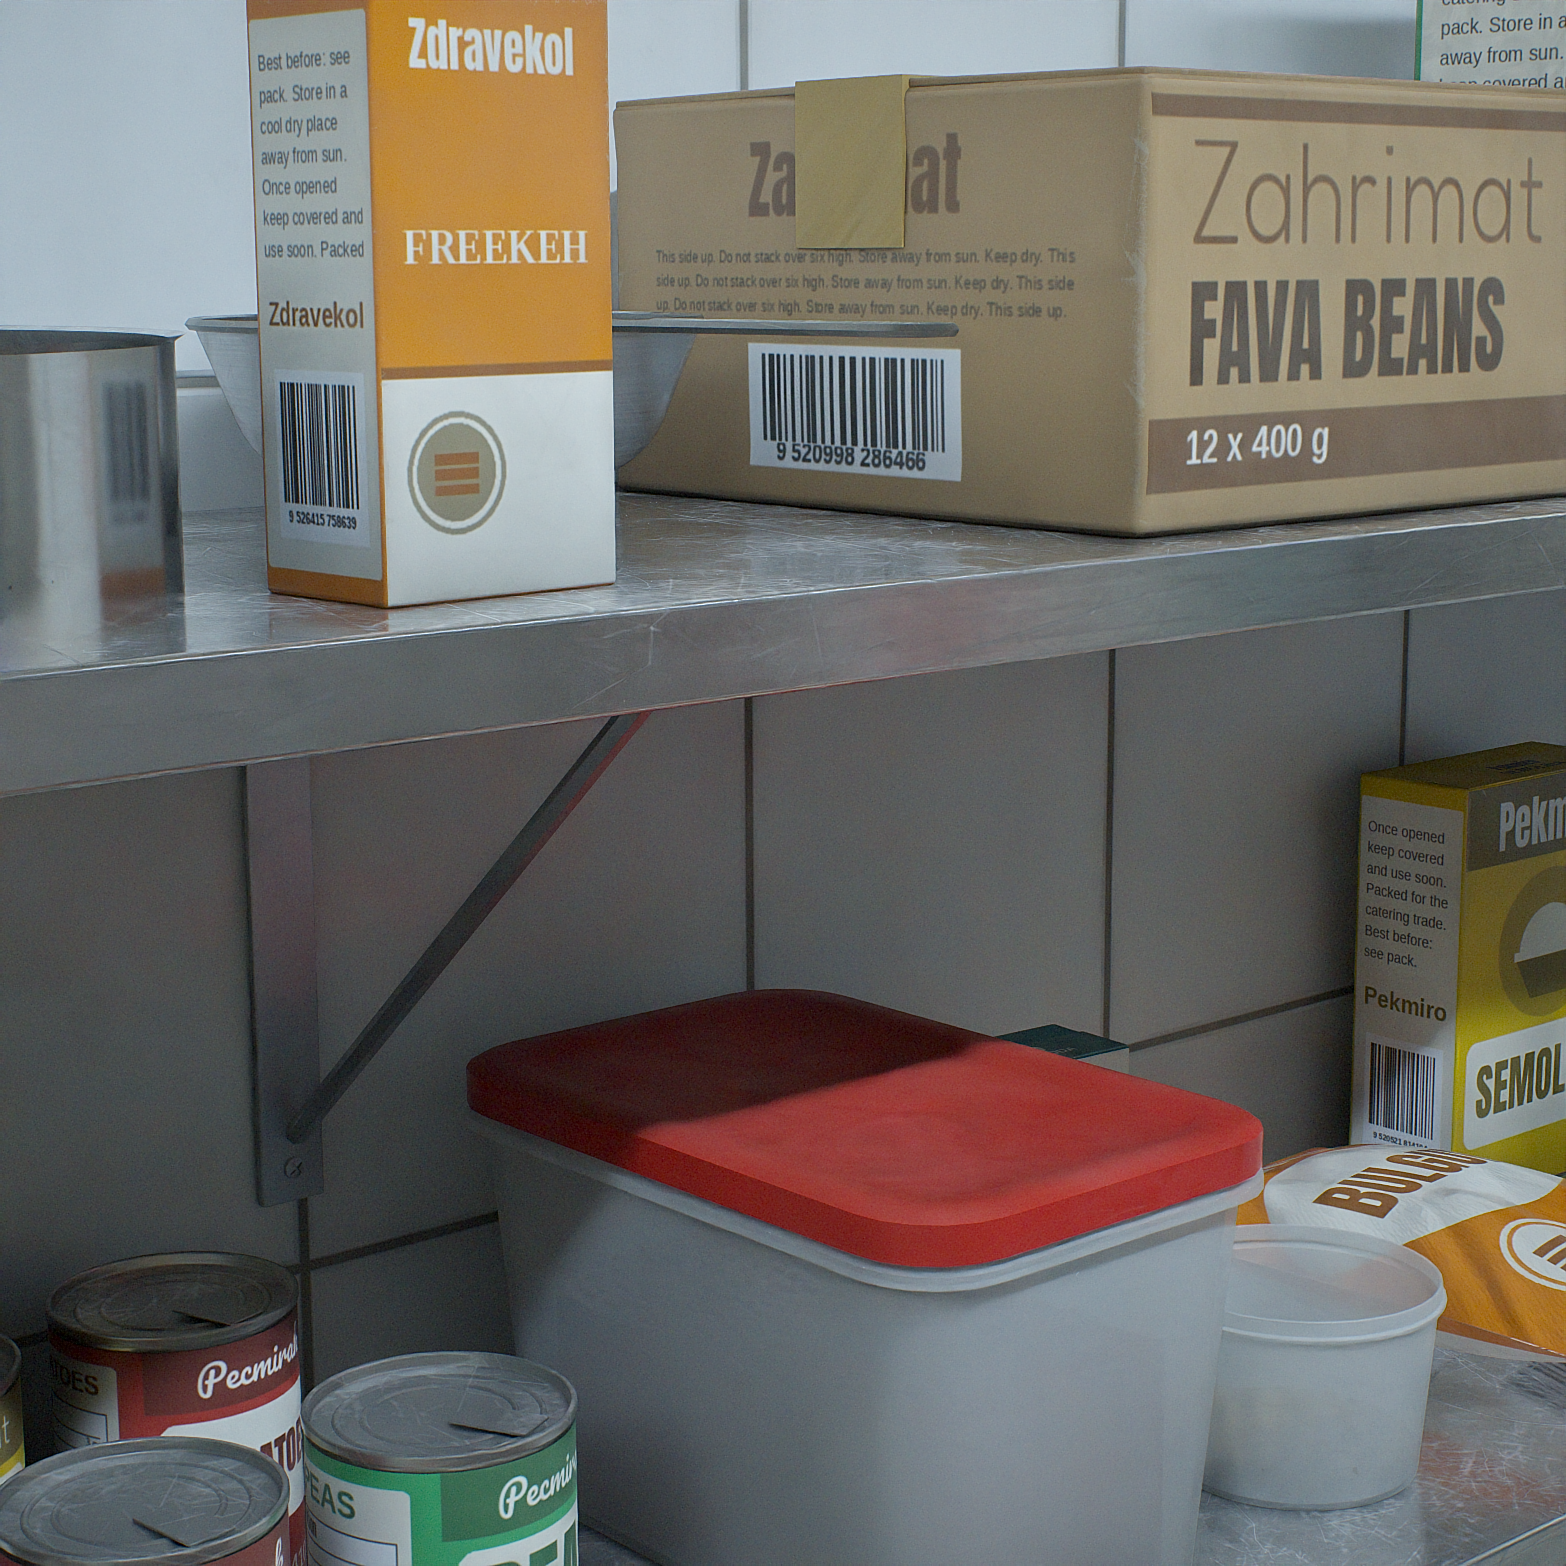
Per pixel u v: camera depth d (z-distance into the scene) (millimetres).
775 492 930
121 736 587
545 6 675
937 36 1111
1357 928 1313
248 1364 864
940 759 1164
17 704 571
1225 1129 890
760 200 919
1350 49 1271
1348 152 855
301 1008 973
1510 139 905
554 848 1042
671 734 1071
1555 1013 1324
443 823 1009
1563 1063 1334
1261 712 1292
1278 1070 1334
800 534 838
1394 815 1290
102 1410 857
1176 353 816
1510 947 1294
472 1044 1030
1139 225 804
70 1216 933
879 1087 947
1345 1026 1362
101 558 624
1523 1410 1072
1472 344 905
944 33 1113
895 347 880
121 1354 851
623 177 971
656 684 676
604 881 1059
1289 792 1312
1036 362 838
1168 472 820
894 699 1143
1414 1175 1159
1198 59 1209
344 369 665
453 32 657
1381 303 873
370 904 993
